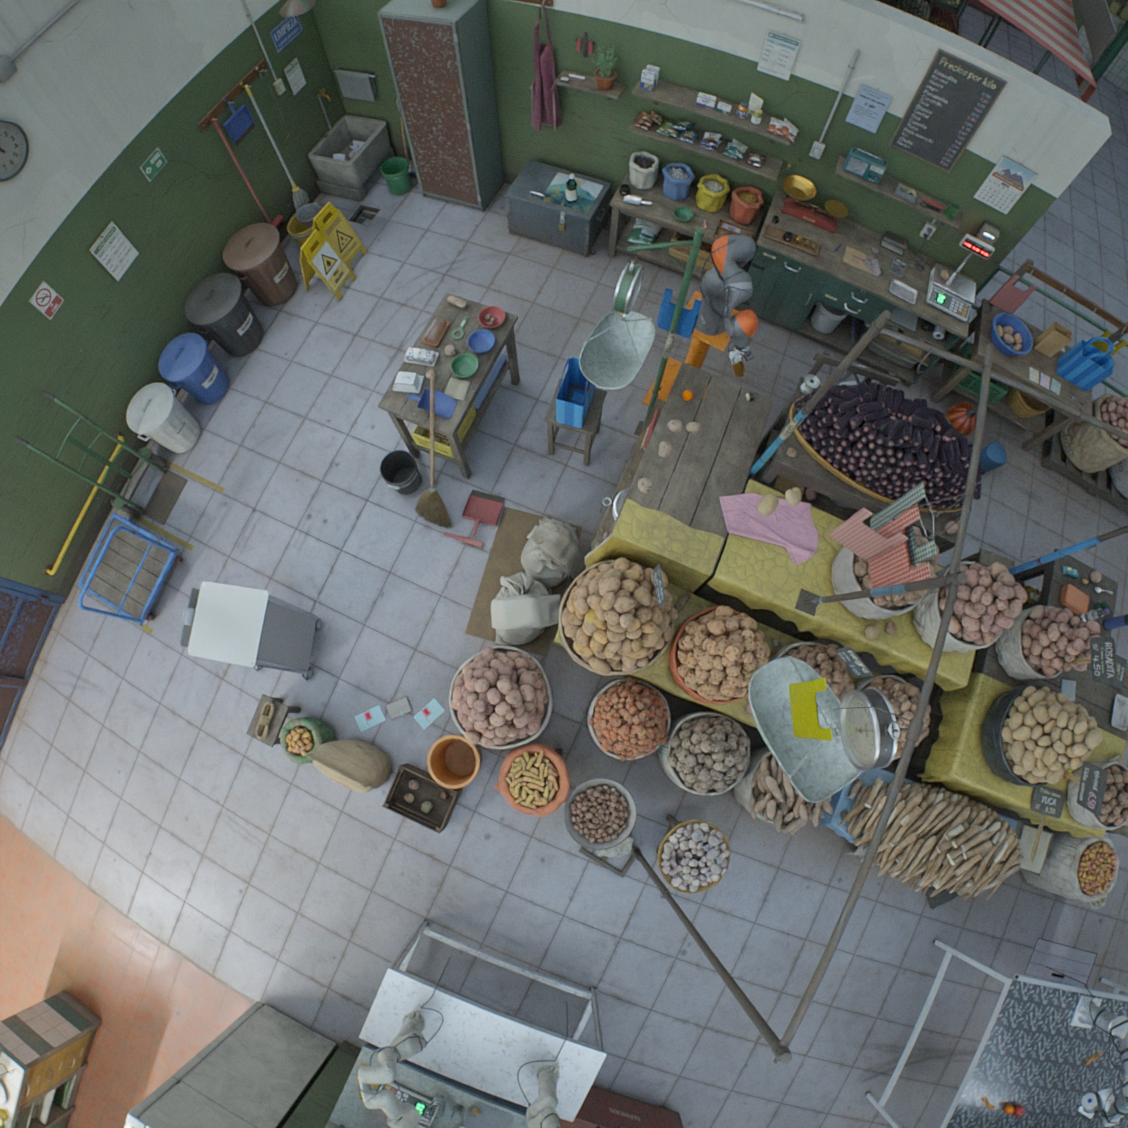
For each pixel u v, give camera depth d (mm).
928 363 4197
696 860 3229
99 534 4286
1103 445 3833
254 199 4369
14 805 3743
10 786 3780
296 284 4793
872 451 2830
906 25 2473
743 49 3067
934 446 2682
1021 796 3002
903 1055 3131
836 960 3508
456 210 4992
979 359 3817
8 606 3614
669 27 3116
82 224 3027
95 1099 3160
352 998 3478
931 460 2681
